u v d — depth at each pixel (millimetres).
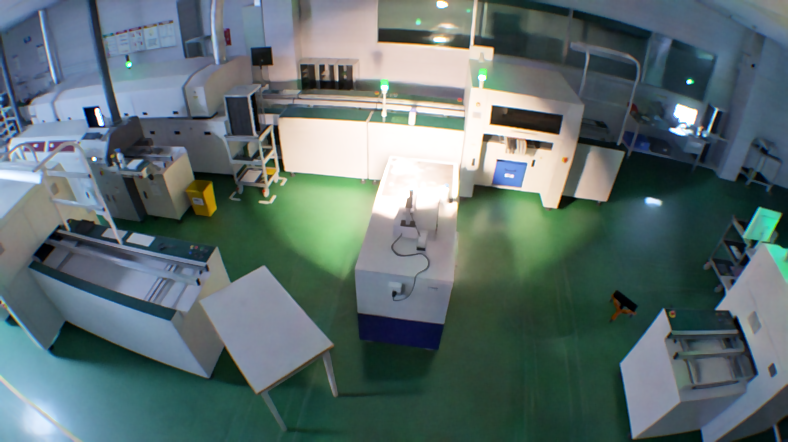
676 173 5719
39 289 2604
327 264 3931
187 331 2423
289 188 4969
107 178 3853
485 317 3436
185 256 2691
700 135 5436
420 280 2503
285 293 2617
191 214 4517
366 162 4822
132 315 2325
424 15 7344
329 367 2487
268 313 2475
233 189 4945
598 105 6120
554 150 4332
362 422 2645
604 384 2810
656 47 6583
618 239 4294
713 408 1916
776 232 2950
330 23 6040
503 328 3335
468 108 4198
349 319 3405
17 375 2382
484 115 4048
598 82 5853
